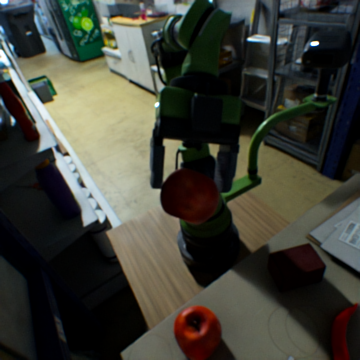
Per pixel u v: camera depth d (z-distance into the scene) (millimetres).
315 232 520
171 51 438
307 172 1921
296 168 1972
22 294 736
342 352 357
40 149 829
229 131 294
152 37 3007
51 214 1142
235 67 2477
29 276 834
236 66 2476
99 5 4916
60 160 1479
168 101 275
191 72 289
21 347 595
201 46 283
